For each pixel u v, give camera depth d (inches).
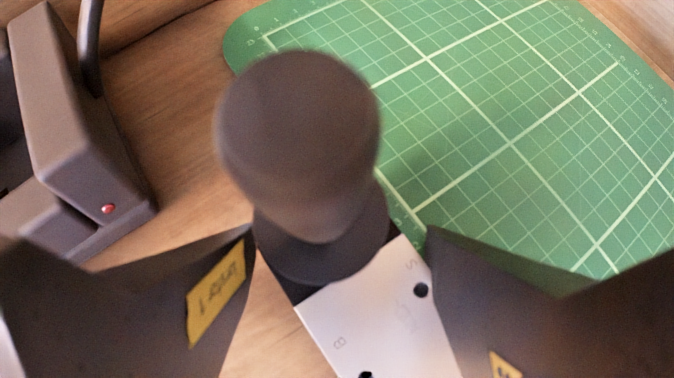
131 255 5.04
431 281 3.92
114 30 6.10
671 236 4.98
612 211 5.16
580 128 5.73
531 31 6.59
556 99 5.95
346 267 2.99
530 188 5.30
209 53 6.45
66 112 3.62
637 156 5.54
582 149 5.57
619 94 6.05
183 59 6.41
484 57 6.27
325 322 3.88
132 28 6.30
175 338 2.43
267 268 4.99
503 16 6.72
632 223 5.08
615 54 6.46
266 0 6.98
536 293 2.18
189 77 6.24
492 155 5.51
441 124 5.72
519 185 5.32
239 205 5.33
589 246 4.95
